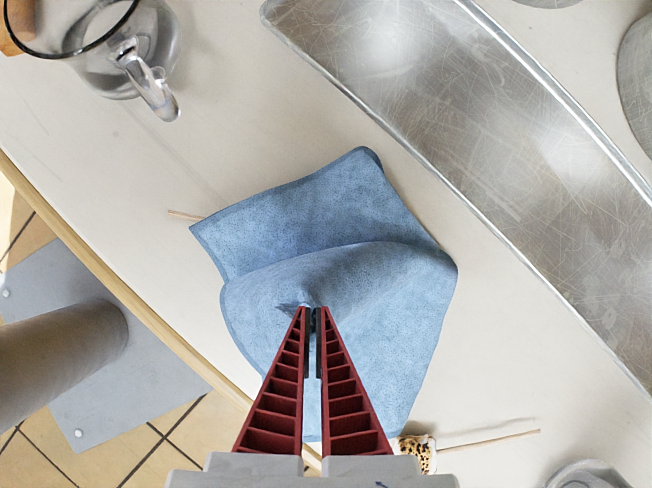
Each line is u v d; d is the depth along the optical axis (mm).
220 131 349
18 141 341
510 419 357
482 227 356
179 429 1235
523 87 354
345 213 326
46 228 1221
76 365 889
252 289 277
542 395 358
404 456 132
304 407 348
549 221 355
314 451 353
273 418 157
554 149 355
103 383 1214
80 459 1221
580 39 361
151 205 346
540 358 358
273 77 350
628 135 363
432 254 331
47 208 343
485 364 356
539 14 360
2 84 341
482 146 353
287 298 247
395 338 345
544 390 358
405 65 350
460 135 352
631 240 358
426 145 351
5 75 341
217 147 348
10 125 341
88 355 953
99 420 1213
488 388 356
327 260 274
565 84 360
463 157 352
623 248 358
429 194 355
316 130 351
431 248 347
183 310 347
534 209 354
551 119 355
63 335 876
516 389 357
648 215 359
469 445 340
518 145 354
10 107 341
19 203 1217
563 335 359
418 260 318
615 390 361
